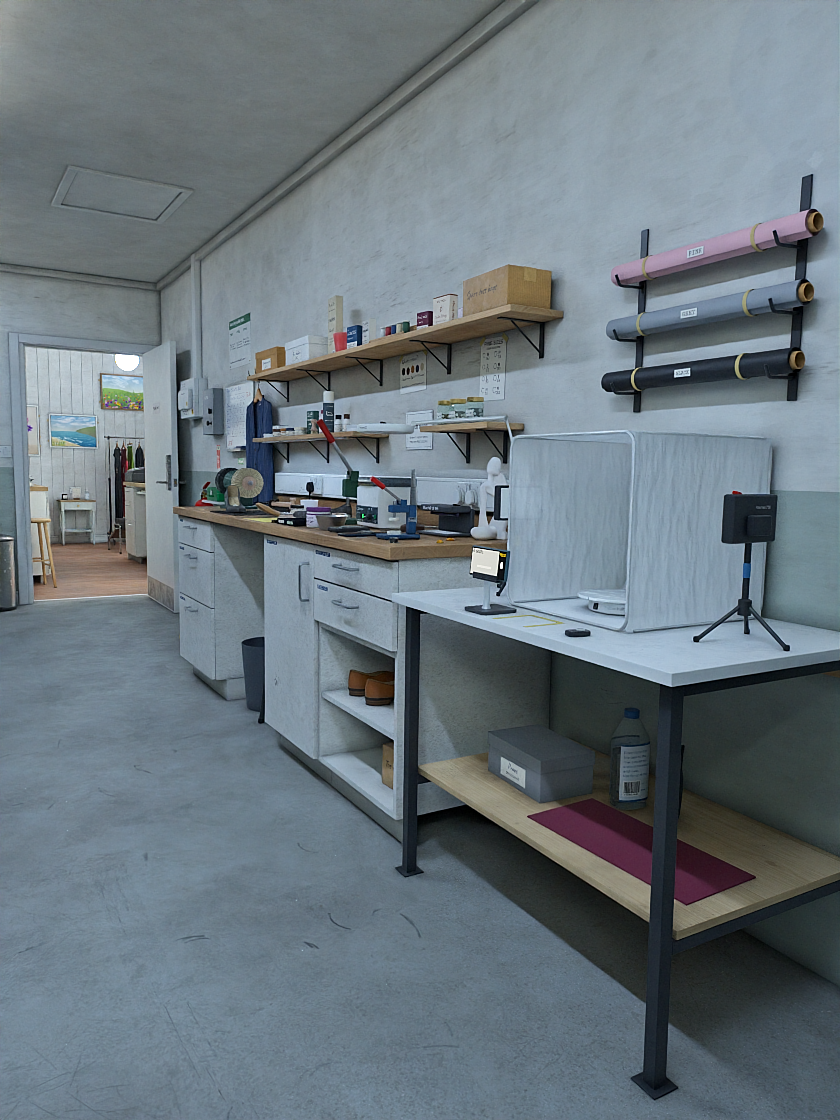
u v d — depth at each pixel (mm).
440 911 2113
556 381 2577
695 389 2110
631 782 2023
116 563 9475
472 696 2509
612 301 2353
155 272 6468
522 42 2657
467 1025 1684
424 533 2748
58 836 2508
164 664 4690
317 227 4094
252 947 1944
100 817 2645
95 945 1945
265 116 3569
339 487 3896
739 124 1969
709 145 2046
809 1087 1538
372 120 3471
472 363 2973
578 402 2493
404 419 3419
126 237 5497
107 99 3441
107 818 2639
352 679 2802
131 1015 1701
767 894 1644
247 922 2049
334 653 2872
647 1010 1521
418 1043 1630
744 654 1552
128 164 4170
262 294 4805
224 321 5442
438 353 3169
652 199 2210
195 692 4118
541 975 1854
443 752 2476
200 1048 1608
